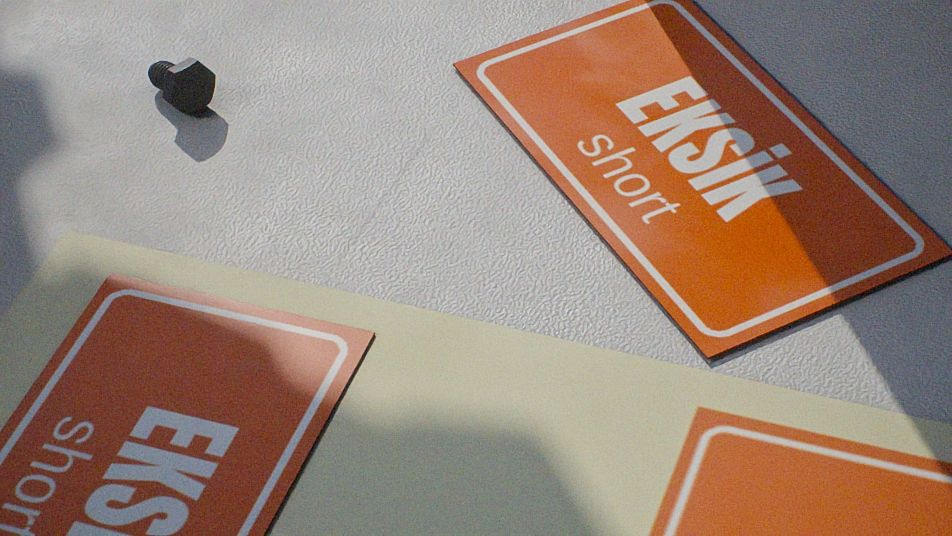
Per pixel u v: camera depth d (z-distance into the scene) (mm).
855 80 409
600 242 379
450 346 361
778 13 426
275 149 402
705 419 346
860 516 330
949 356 355
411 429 347
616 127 400
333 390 354
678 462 340
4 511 337
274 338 363
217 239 384
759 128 398
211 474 341
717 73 411
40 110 414
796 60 415
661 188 387
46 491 340
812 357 356
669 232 378
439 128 404
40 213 391
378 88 414
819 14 425
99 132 408
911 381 351
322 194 392
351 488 339
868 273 368
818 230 377
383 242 381
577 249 378
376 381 356
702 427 345
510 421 348
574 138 399
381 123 406
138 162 401
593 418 347
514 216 385
